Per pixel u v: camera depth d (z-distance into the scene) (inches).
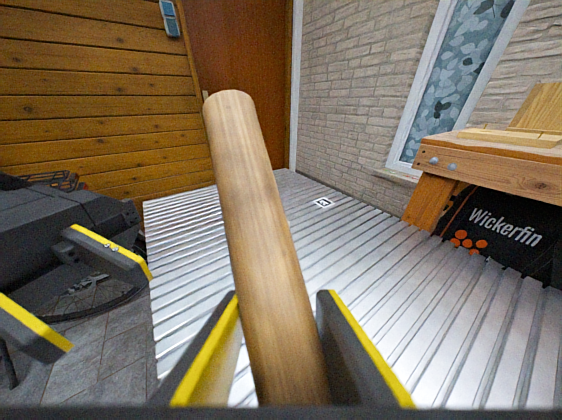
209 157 71.01
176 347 11.98
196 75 57.15
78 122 48.75
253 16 59.37
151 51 49.93
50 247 4.59
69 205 4.61
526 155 16.45
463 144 19.69
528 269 21.76
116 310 44.32
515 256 22.36
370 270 17.47
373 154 57.48
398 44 44.01
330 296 3.03
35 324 2.94
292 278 2.82
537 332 12.54
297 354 2.43
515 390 9.95
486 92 34.93
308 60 67.82
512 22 32.03
